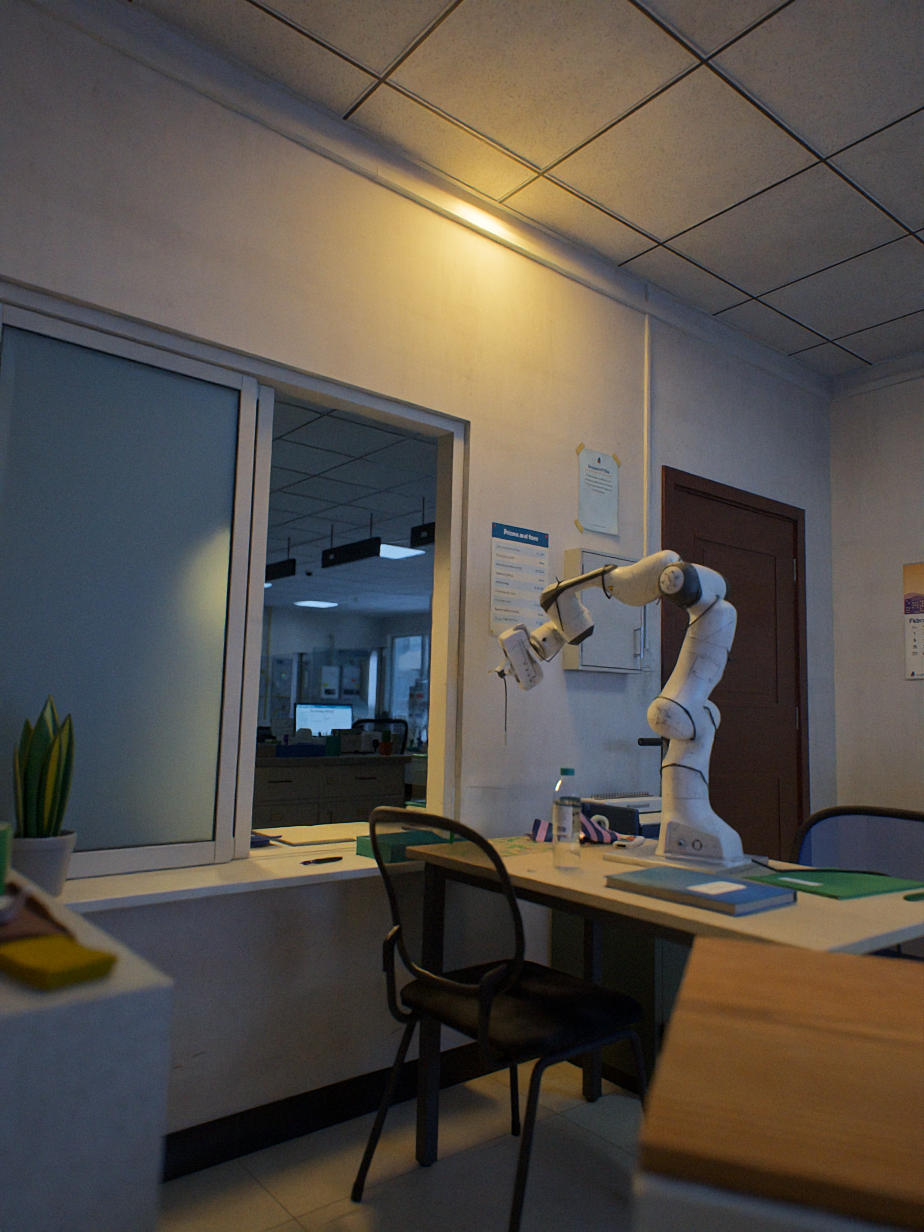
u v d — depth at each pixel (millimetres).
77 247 1994
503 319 2849
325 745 4277
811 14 2082
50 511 1966
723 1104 682
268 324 2292
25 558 1926
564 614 2352
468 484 2706
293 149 2379
